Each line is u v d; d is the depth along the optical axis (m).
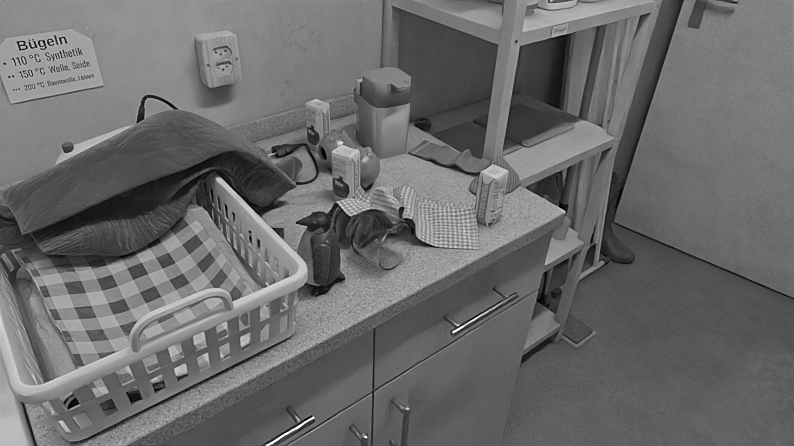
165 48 1.056
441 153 1.226
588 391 1.836
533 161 1.400
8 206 0.764
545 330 1.916
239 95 1.199
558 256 1.672
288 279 0.704
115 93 1.038
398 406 1.010
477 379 1.223
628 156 2.591
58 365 0.666
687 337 2.053
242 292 0.783
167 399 0.693
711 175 2.255
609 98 1.885
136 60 1.033
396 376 0.999
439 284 0.907
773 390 1.868
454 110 1.637
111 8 0.968
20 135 0.971
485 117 1.584
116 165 0.797
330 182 1.128
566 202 1.832
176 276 0.830
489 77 1.694
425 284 0.886
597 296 2.218
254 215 0.815
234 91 1.187
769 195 2.144
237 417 0.769
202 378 0.709
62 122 1.004
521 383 1.852
